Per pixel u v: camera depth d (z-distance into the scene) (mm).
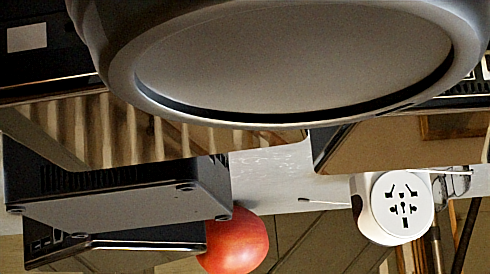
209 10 109
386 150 431
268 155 632
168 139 373
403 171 693
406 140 415
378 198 680
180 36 121
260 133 378
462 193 696
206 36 122
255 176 694
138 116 337
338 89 146
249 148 401
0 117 321
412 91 145
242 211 777
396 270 4574
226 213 560
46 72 308
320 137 446
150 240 675
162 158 403
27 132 342
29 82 308
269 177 703
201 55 129
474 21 119
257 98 148
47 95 306
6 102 308
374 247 3474
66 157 384
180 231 695
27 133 344
